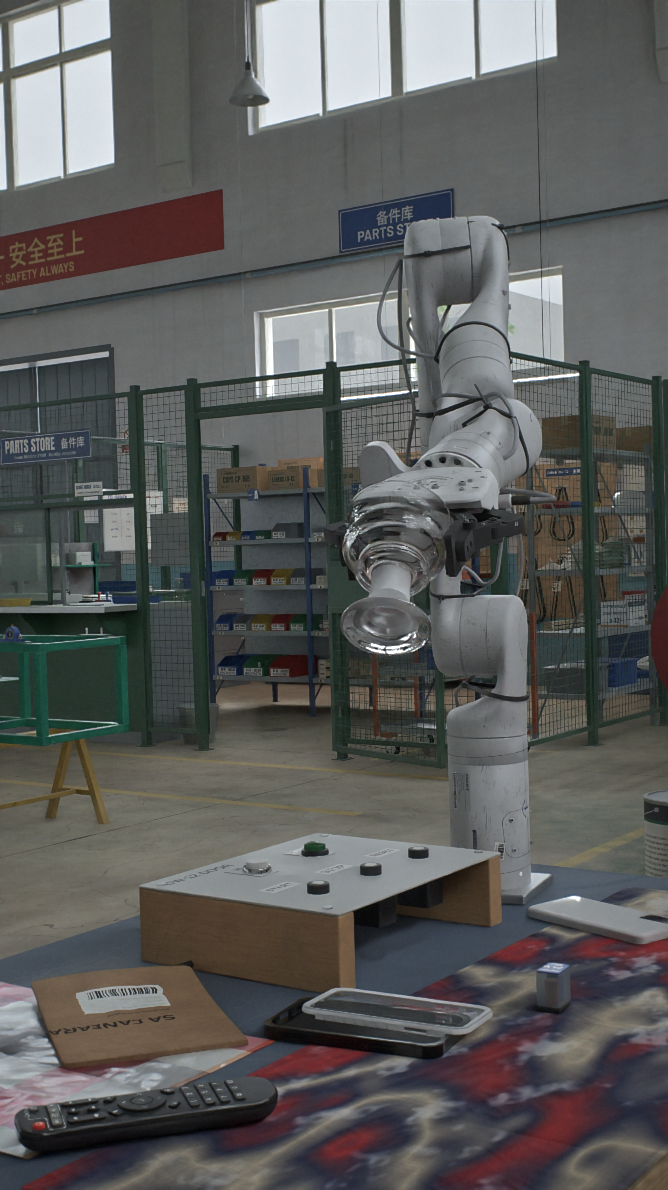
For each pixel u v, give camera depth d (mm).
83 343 16372
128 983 1318
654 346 12529
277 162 14730
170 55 15315
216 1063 1139
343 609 8673
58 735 6342
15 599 10141
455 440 1246
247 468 11580
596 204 12779
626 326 12667
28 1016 1269
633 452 9839
